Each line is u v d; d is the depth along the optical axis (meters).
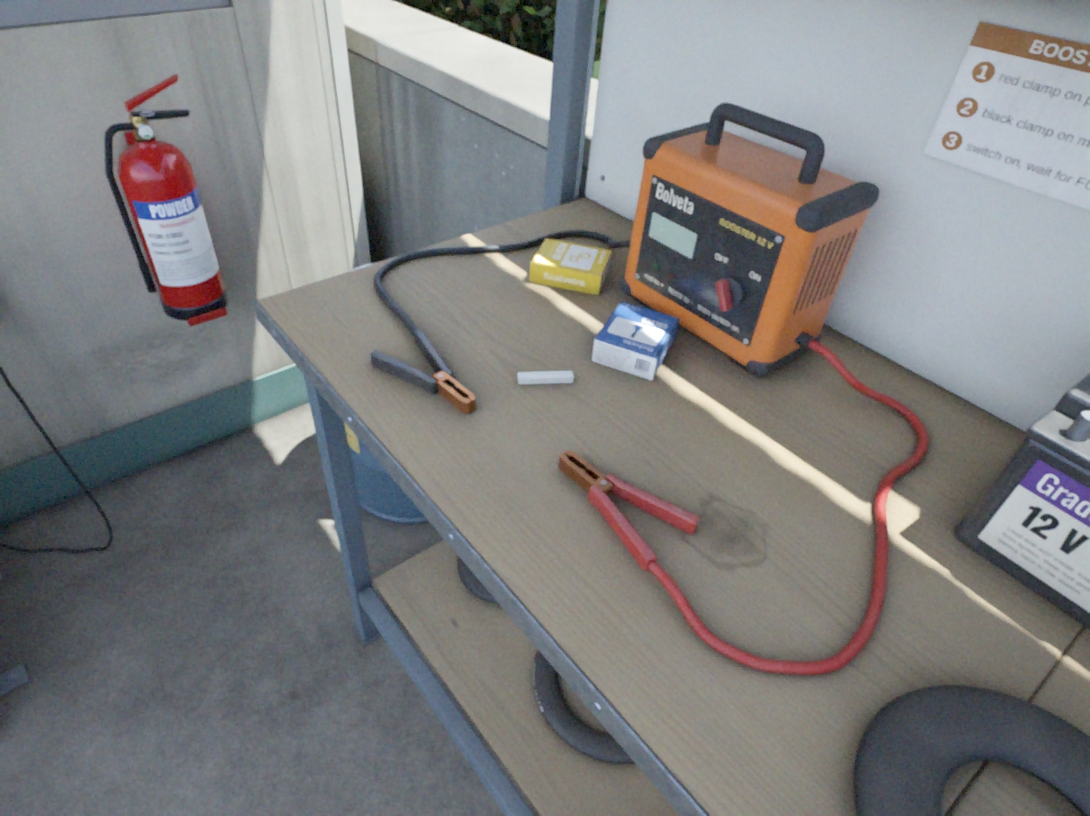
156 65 1.437
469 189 1.648
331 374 0.864
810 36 0.853
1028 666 0.600
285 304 0.979
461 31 1.800
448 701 1.269
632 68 1.089
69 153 1.428
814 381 0.893
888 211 0.860
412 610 1.388
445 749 1.396
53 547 1.726
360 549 1.362
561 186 1.269
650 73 1.066
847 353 0.943
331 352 0.899
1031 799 0.517
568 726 1.202
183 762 1.357
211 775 1.341
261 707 1.445
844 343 0.961
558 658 0.600
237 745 1.386
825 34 0.838
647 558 0.647
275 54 1.568
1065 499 0.602
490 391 0.852
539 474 0.749
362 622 1.511
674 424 0.819
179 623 1.583
